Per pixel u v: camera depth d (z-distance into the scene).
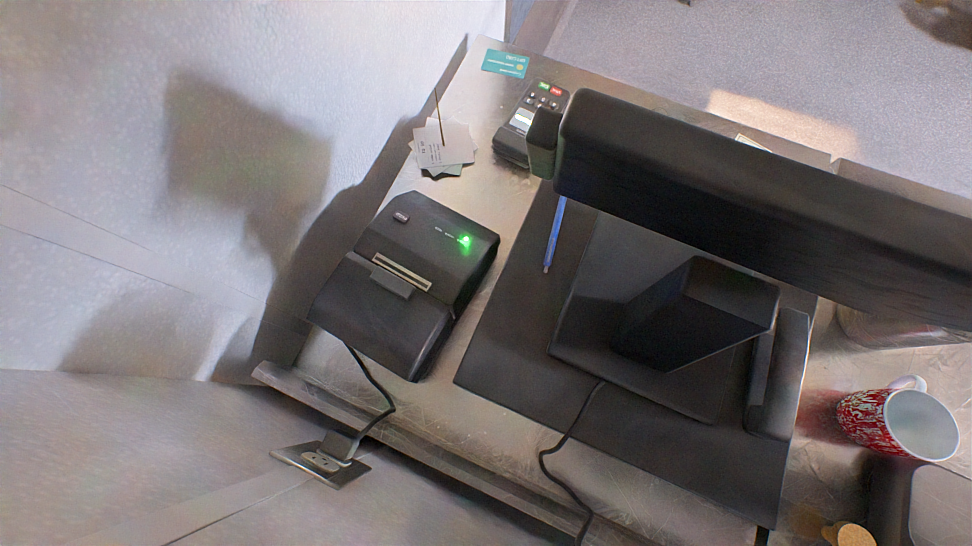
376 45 0.595
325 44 0.494
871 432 0.579
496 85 0.841
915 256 0.242
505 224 0.747
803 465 0.625
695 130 0.259
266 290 0.576
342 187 0.662
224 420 0.412
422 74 0.772
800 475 0.621
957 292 0.260
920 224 0.241
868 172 0.778
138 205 0.354
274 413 0.528
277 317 0.625
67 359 0.350
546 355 0.569
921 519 0.568
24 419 0.254
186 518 0.222
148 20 0.307
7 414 0.252
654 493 0.614
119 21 0.291
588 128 0.267
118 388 0.368
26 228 0.286
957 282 0.244
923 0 2.103
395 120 0.744
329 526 0.292
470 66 0.857
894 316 0.412
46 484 0.205
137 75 0.314
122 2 0.288
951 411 0.649
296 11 0.433
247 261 0.515
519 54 0.866
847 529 0.559
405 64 0.697
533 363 0.565
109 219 0.336
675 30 2.056
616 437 0.536
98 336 0.367
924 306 0.326
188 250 0.422
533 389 0.555
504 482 0.536
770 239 0.310
